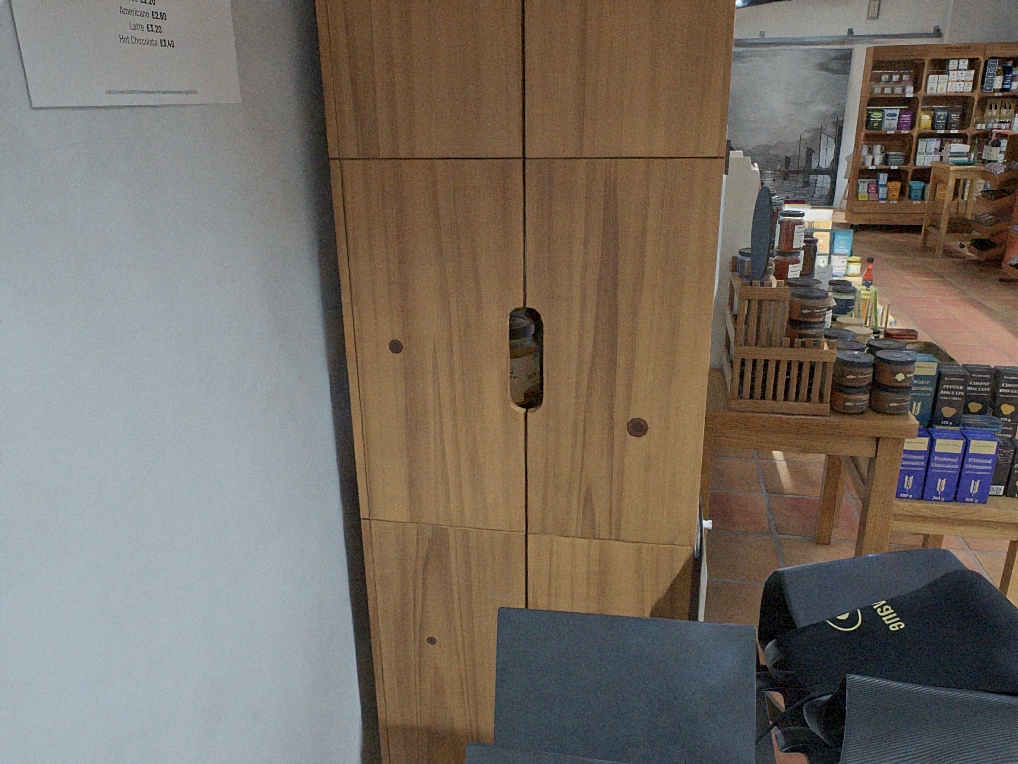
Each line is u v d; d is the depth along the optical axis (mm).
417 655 842
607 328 682
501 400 724
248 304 619
